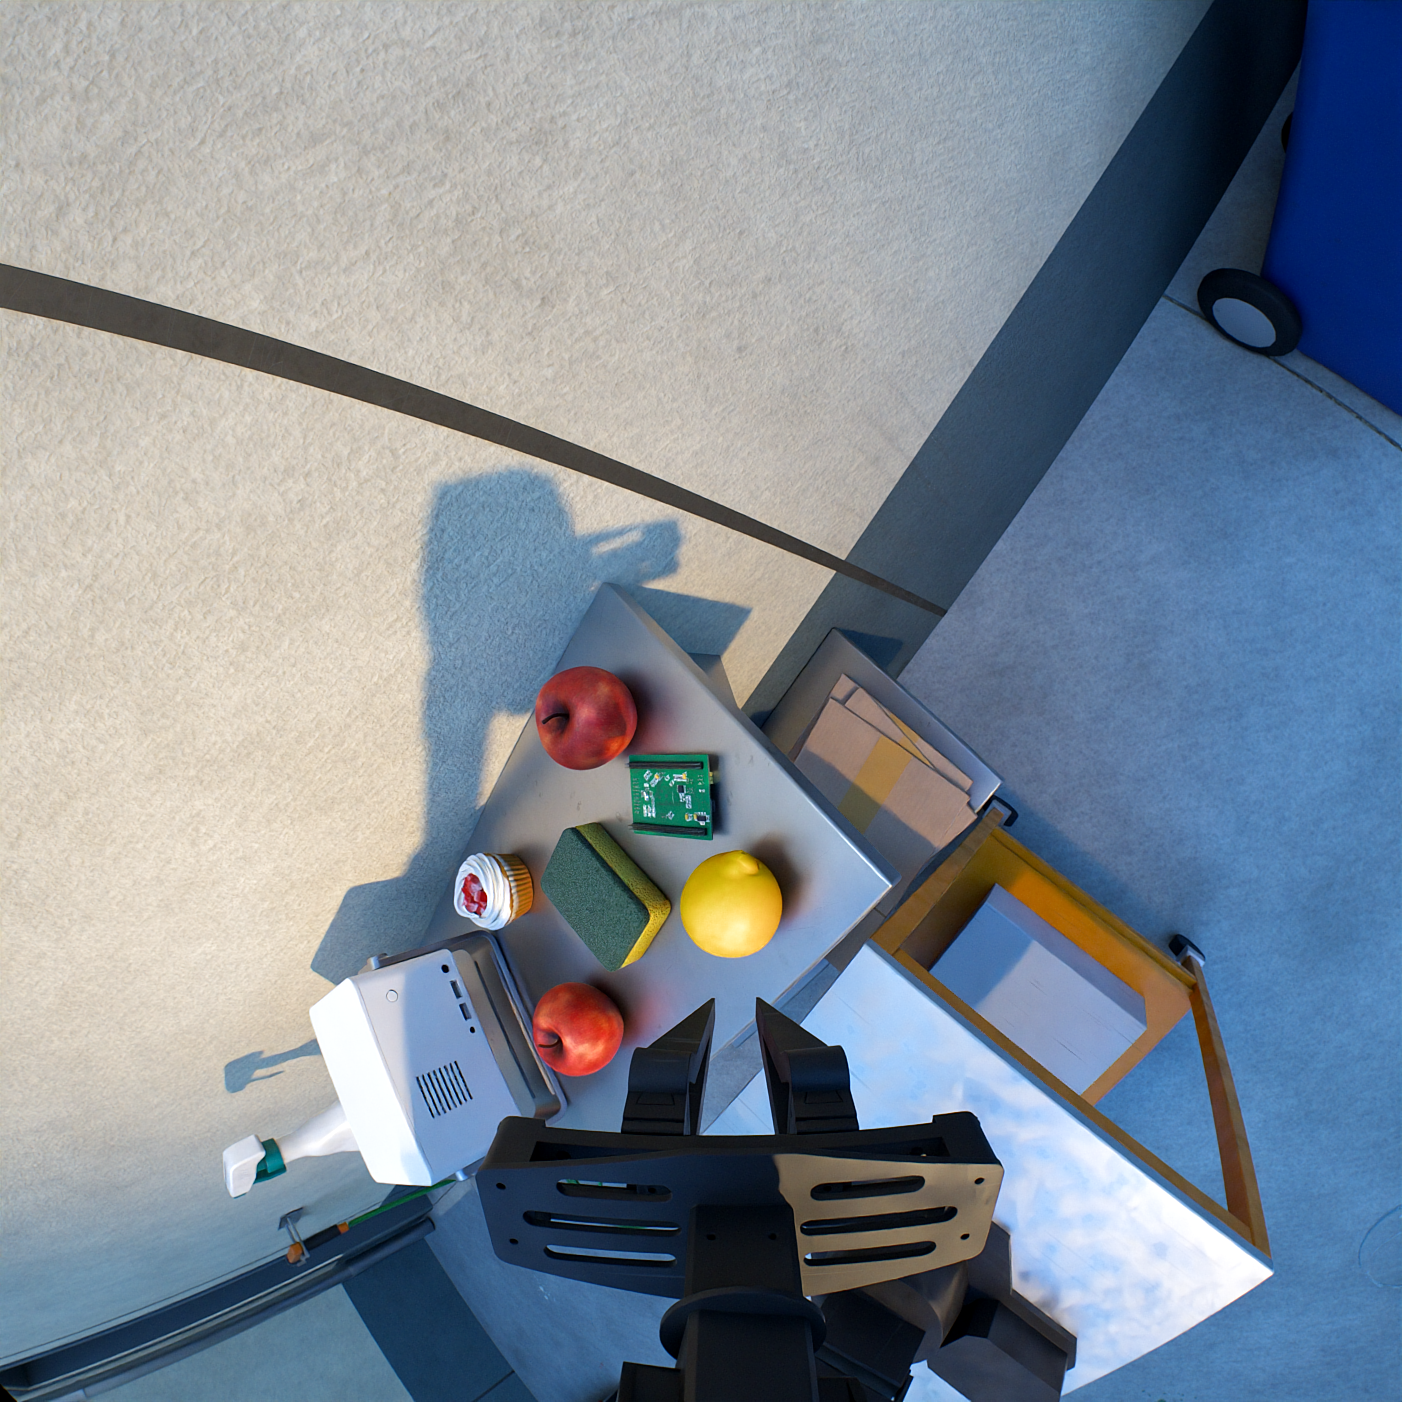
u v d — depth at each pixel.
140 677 0.257
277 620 0.303
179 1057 0.454
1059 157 0.466
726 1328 0.098
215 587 0.264
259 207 0.175
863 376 0.517
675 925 0.427
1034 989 0.785
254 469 0.245
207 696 0.295
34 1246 0.423
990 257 0.513
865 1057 0.479
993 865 0.923
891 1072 0.465
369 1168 0.424
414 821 0.503
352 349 0.244
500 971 0.534
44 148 0.105
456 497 0.339
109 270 0.149
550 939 0.505
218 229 0.170
